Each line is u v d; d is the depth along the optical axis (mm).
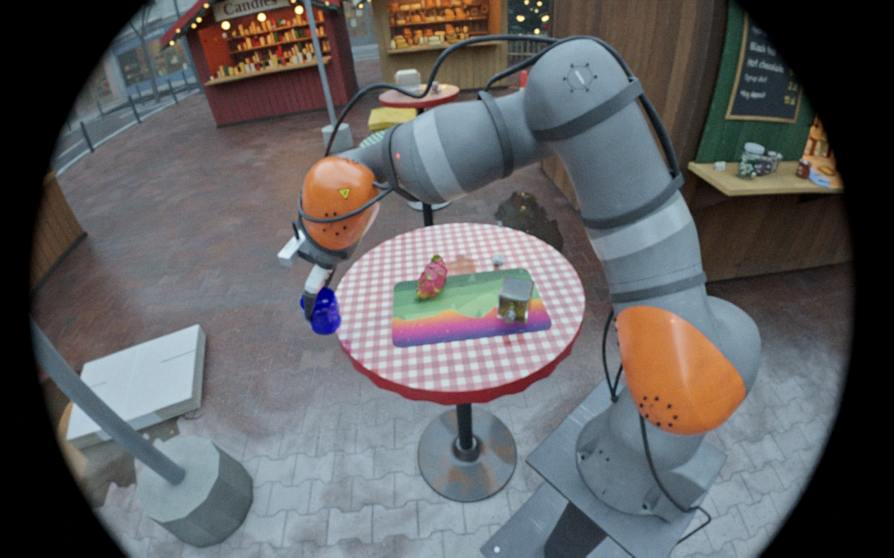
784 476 1399
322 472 1670
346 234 596
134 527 1443
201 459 1431
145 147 7175
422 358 830
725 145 1738
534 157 538
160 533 1437
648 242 439
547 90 399
